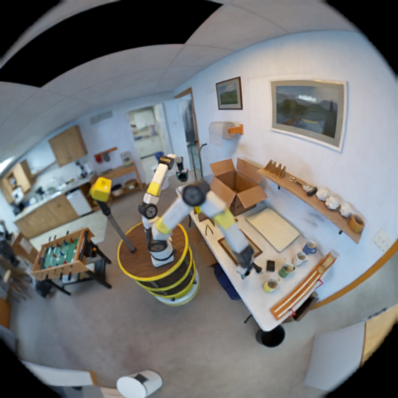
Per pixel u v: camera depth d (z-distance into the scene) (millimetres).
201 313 1159
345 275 511
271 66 614
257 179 1216
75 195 2504
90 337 799
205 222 1292
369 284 555
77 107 1365
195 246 1859
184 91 2147
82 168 2677
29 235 2178
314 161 693
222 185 1295
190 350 818
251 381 403
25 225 2013
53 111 930
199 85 1639
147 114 5203
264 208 1278
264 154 1149
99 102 1710
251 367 549
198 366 657
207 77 1381
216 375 546
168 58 868
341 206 514
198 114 2069
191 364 681
